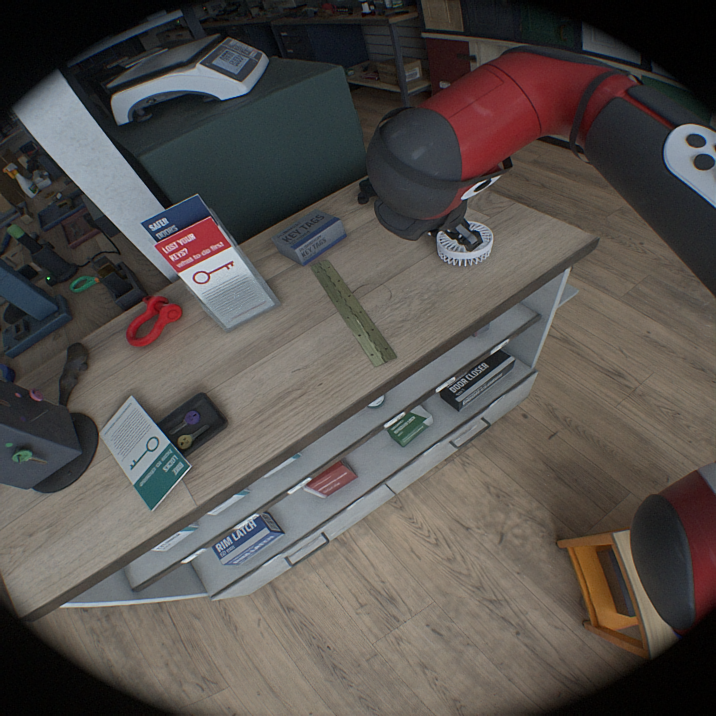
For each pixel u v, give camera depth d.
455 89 0.282
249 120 0.794
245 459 0.558
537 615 1.053
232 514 0.808
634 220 1.858
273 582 1.261
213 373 0.663
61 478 0.594
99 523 0.544
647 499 0.235
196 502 0.535
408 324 0.637
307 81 0.796
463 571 1.171
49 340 0.918
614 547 0.718
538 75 0.256
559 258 0.652
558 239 0.678
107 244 1.124
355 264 0.746
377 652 1.081
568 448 1.318
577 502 1.213
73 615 1.295
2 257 1.170
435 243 0.734
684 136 0.200
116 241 1.121
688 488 0.214
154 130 0.810
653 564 0.206
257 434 0.578
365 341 0.631
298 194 1.003
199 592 0.943
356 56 3.303
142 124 0.866
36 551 0.534
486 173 0.337
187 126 0.769
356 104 3.339
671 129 0.209
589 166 2.177
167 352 0.716
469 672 1.000
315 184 1.010
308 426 0.568
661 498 0.221
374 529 1.301
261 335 0.691
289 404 0.596
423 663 1.039
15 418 0.502
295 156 0.919
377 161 0.304
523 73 0.260
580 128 0.263
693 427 1.255
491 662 1.004
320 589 1.222
